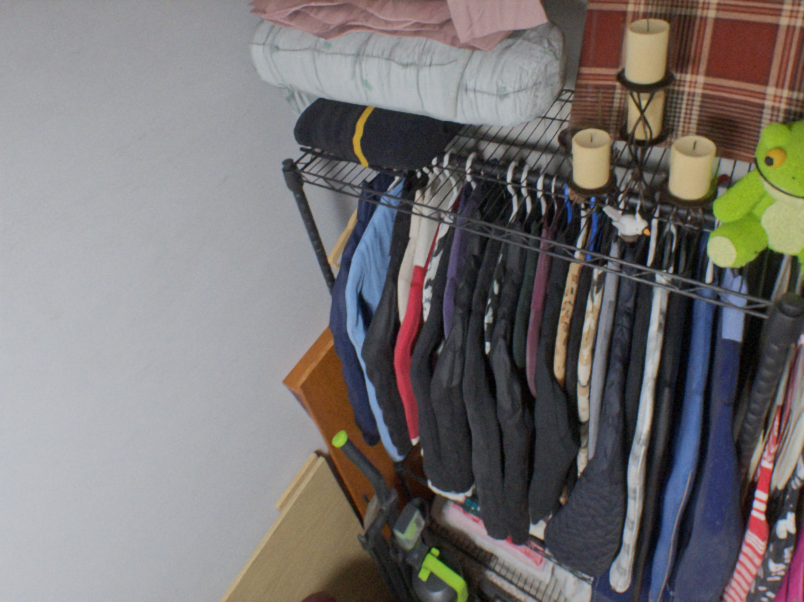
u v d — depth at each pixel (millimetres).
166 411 1116
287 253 1330
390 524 1489
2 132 781
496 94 791
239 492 1348
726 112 831
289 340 1397
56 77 826
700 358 863
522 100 798
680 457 852
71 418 950
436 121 989
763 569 895
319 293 1463
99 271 941
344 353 1254
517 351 1020
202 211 1097
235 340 1240
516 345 1015
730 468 808
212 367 1198
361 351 1176
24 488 906
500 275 1067
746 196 706
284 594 1477
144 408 1071
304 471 1512
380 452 1743
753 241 693
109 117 905
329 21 890
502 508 1301
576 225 1073
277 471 1458
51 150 840
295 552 1488
